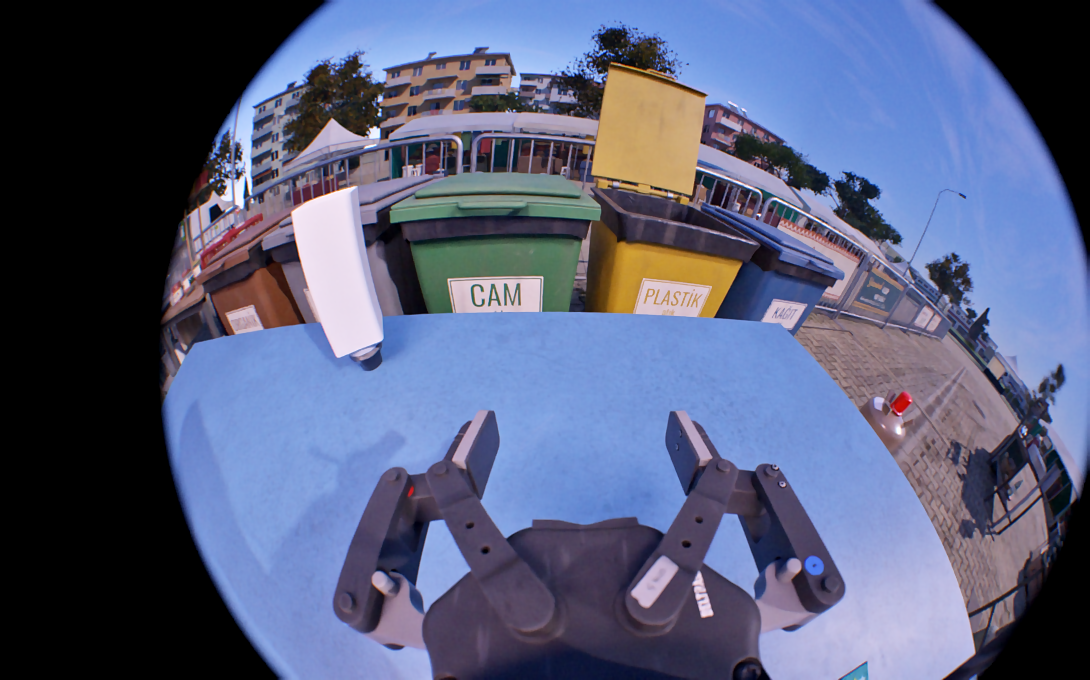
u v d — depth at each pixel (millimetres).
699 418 365
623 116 911
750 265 963
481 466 97
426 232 480
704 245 758
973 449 1744
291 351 245
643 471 288
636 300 873
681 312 957
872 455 370
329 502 149
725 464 93
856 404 1783
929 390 2602
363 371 280
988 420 2913
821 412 432
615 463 289
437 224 480
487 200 490
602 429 319
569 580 53
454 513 58
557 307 780
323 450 182
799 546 60
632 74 809
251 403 146
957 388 3420
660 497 268
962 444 1758
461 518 57
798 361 552
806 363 555
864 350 2752
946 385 3168
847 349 2584
